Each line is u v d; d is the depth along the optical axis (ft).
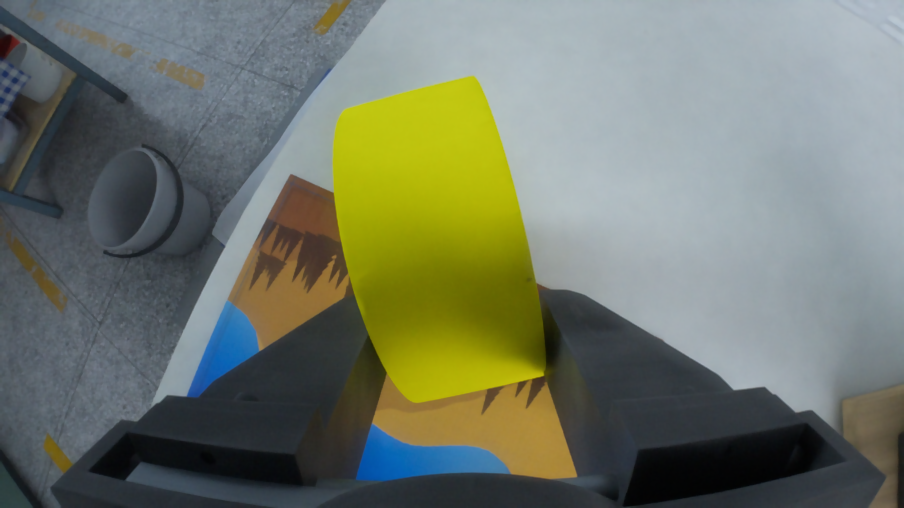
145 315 3.311
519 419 0.667
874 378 0.609
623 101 0.769
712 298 0.678
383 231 0.331
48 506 3.006
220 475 0.186
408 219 0.330
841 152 0.705
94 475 0.165
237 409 0.210
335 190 0.341
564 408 0.330
